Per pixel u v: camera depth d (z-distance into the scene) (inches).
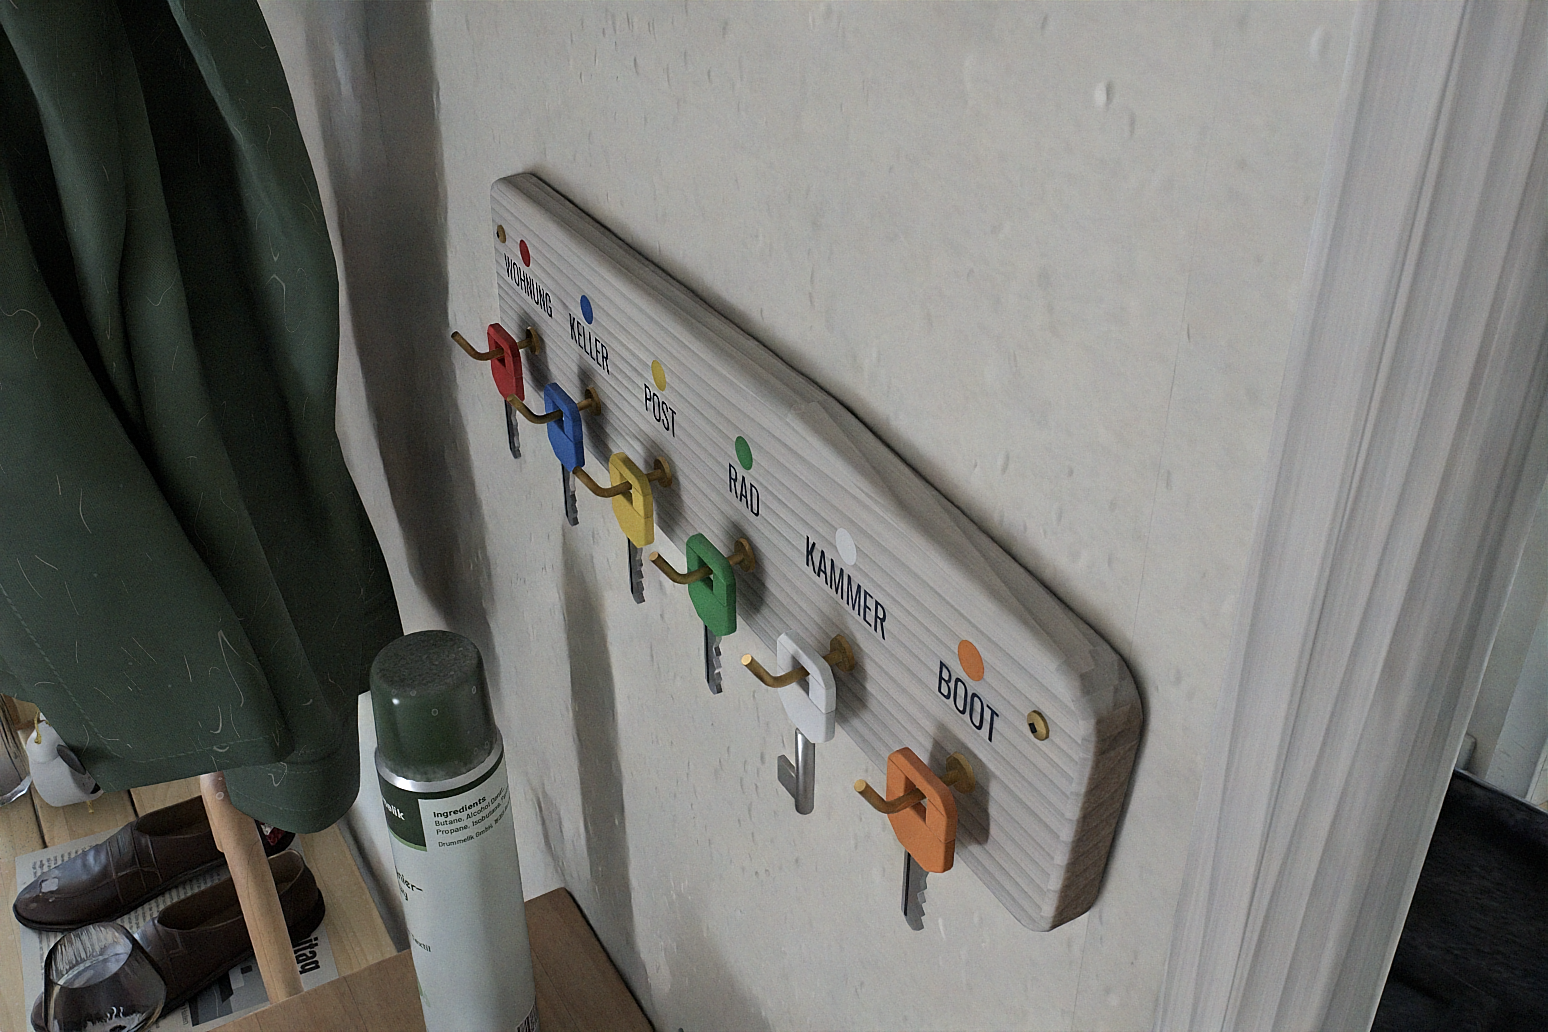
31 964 55.26
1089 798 13.11
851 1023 20.79
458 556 33.27
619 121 19.24
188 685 28.25
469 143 24.72
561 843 32.29
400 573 39.37
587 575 25.58
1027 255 12.68
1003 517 14.08
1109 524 12.72
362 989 30.45
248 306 28.13
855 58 14.13
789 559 16.81
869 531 15.01
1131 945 14.19
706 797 23.43
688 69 17.17
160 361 25.99
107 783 29.30
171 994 53.33
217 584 27.87
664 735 24.37
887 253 14.58
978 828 14.74
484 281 26.08
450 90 24.83
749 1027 24.69
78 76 22.61
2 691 28.09
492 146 23.77
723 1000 25.49
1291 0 9.60
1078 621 13.25
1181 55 10.55
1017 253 12.79
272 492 30.15
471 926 26.39
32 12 21.93
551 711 30.04
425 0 24.67
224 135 25.19
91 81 22.81
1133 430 12.11
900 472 15.00
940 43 12.92
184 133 26.37
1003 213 12.81
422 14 25.01
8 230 23.93
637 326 18.81
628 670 25.06
